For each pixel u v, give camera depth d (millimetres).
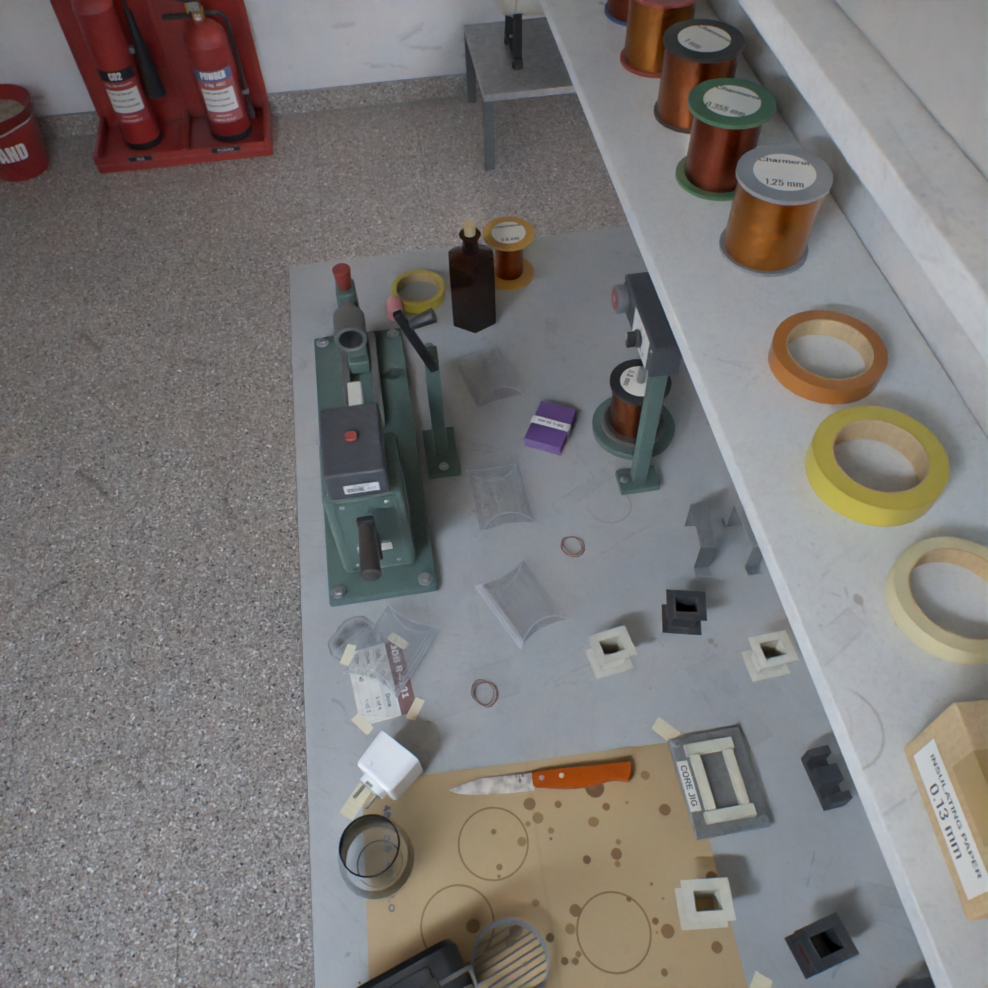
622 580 1205
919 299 828
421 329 1500
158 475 2456
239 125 3309
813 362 811
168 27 3166
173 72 3294
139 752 1991
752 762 1054
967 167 385
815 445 721
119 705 2058
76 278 2953
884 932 944
